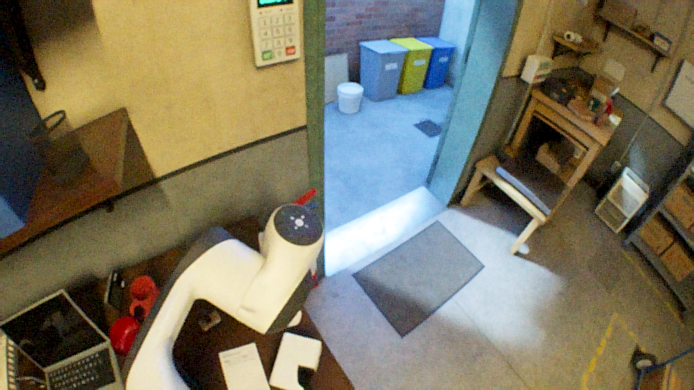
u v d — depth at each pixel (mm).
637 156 1671
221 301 321
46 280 561
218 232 355
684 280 1206
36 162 325
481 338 1304
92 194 317
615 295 1383
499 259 1665
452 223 1874
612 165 1949
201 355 595
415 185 2126
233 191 835
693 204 1033
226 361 594
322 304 1455
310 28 624
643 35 1106
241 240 857
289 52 612
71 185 317
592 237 1777
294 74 695
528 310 1398
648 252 1477
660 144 1408
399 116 2842
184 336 624
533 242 1758
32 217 265
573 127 1413
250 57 599
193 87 567
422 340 1316
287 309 328
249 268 334
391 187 2101
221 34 523
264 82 664
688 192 1091
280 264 334
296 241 340
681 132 1168
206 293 322
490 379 1136
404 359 1247
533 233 1816
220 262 325
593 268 1568
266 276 329
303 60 681
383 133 2602
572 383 1027
